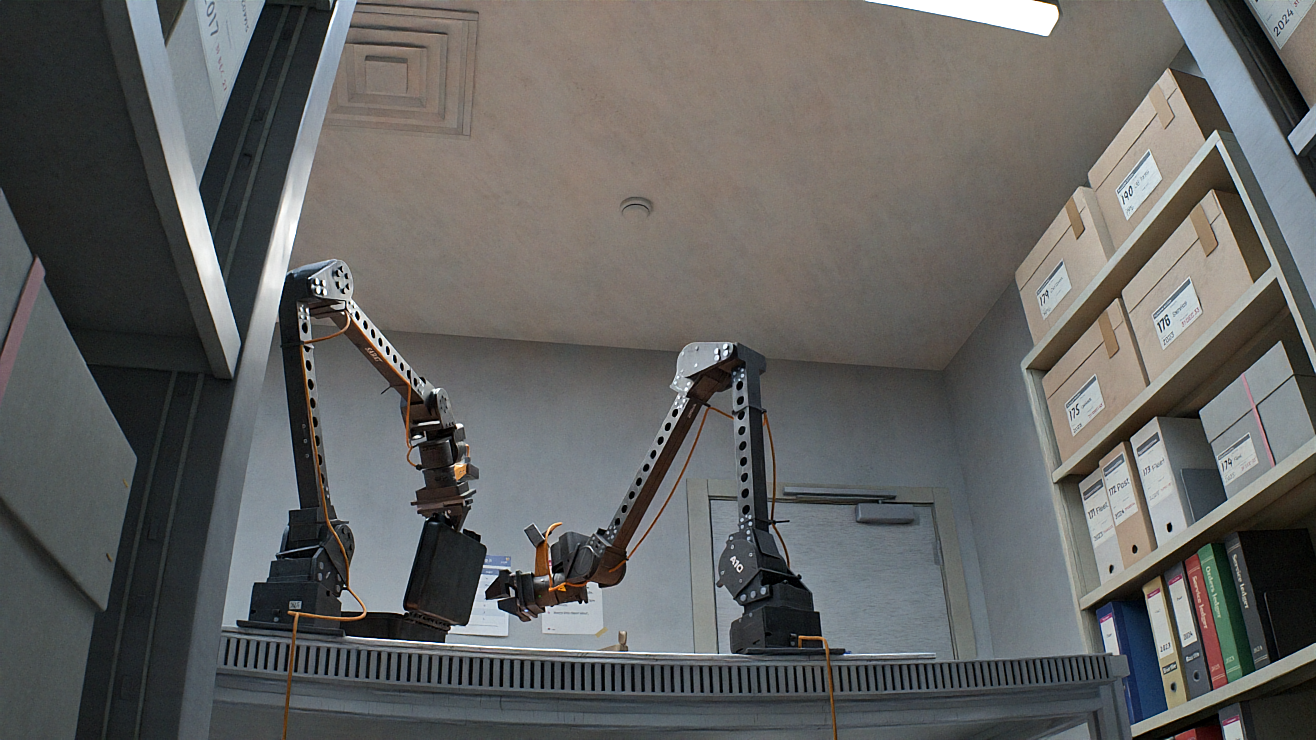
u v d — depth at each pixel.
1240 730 1.819
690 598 3.476
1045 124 2.980
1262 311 2.013
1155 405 2.366
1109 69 2.775
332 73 0.855
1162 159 2.298
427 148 3.015
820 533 3.708
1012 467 3.576
